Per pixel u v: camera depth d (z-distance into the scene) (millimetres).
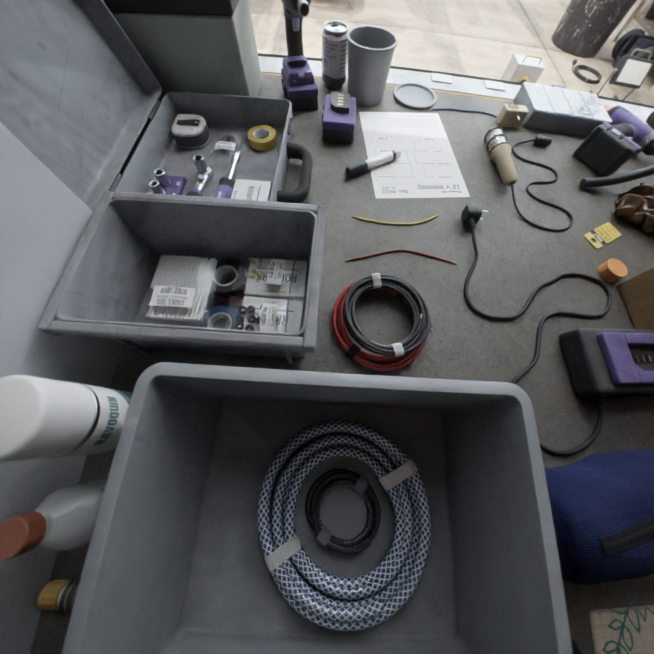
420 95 683
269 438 364
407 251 494
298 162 566
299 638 286
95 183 434
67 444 203
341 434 354
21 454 174
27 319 264
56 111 377
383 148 598
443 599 309
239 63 518
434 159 595
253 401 380
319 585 287
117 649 191
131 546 207
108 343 373
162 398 242
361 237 502
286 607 298
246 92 568
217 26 464
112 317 342
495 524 254
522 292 480
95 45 428
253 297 385
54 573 296
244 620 291
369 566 317
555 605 183
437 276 481
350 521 334
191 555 308
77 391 215
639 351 399
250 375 231
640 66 1665
